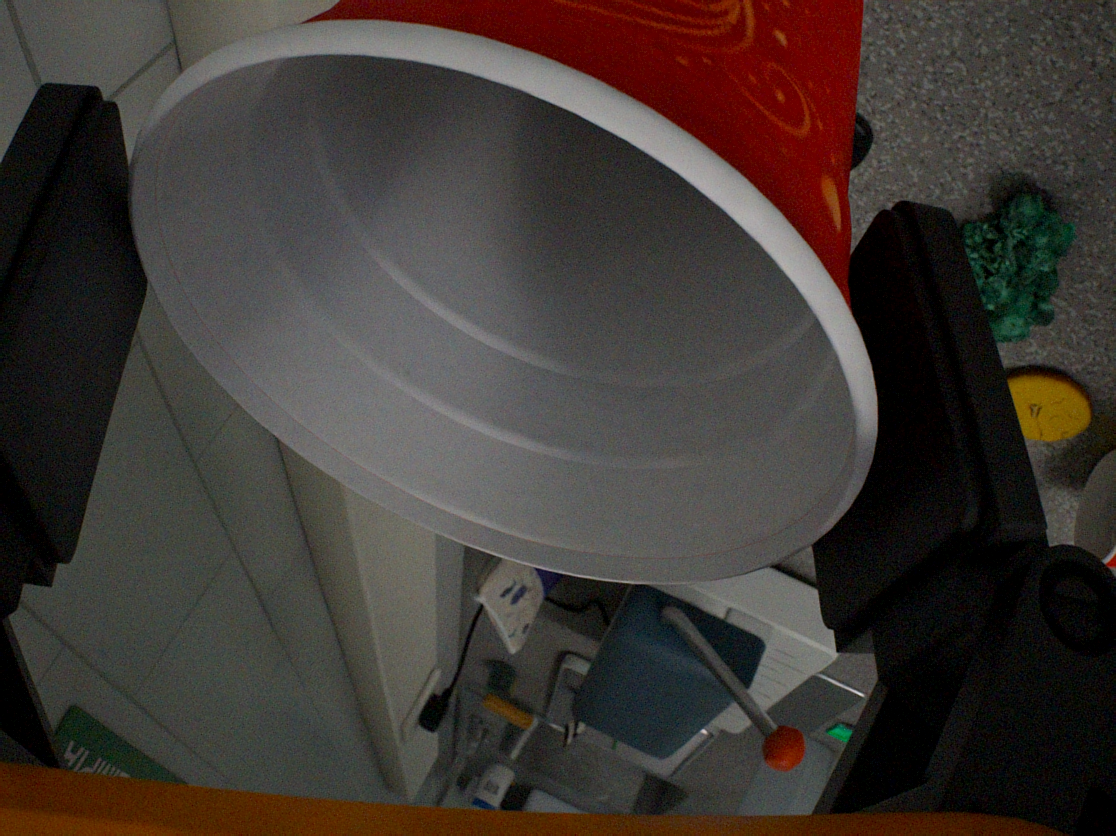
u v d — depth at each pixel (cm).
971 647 7.9
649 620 83.8
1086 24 37.5
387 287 13.3
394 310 13.3
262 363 12.1
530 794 226.5
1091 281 48.1
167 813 5.0
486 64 6.4
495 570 100.6
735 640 83.5
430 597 88.3
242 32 26.5
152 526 41.6
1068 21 37.9
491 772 220.5
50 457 8.1
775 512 10.5
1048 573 7.9
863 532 9.5
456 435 13.3
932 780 6.8
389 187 13.2
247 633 59.3
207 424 42.6
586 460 13.0
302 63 10.2
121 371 10.2
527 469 13.2
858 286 10.2
